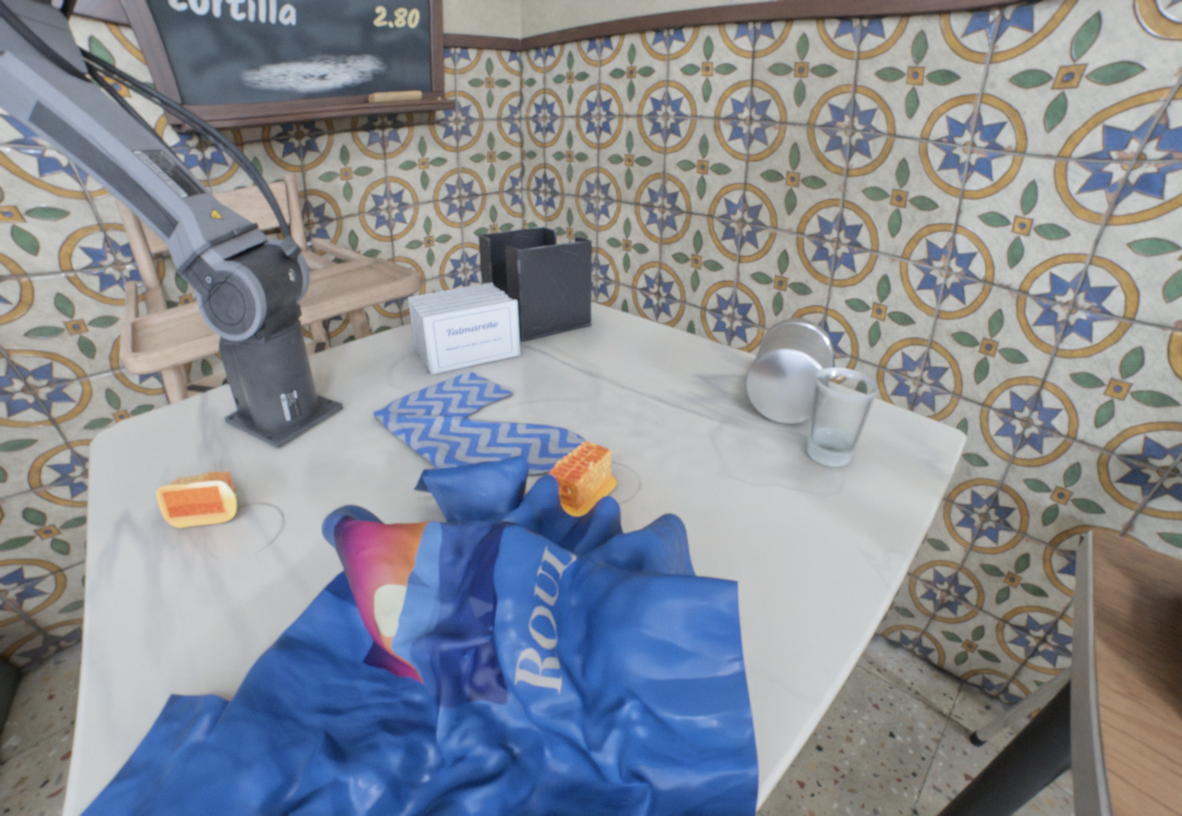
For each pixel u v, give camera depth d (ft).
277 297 1.223
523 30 3.977
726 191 3.273
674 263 3.780
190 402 1.505
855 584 0.934
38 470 2.655
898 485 1.207
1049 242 2.054
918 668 3.180
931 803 2.387
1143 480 2.049
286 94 2.907
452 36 3.581
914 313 2.680
